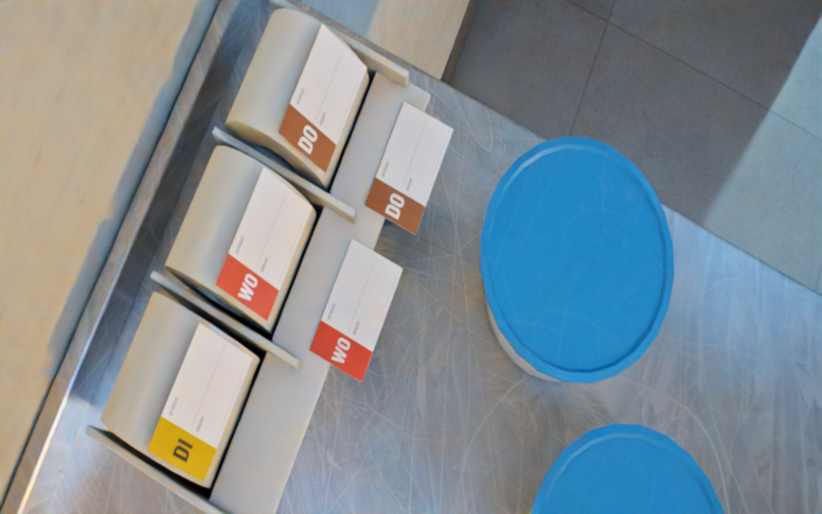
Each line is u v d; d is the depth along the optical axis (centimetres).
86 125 36.3
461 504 42.1
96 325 41.1
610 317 38.1
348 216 39.5
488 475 42.4
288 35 39.5
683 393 43.3
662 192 142.3
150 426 35.5
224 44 44.8
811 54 147.9
